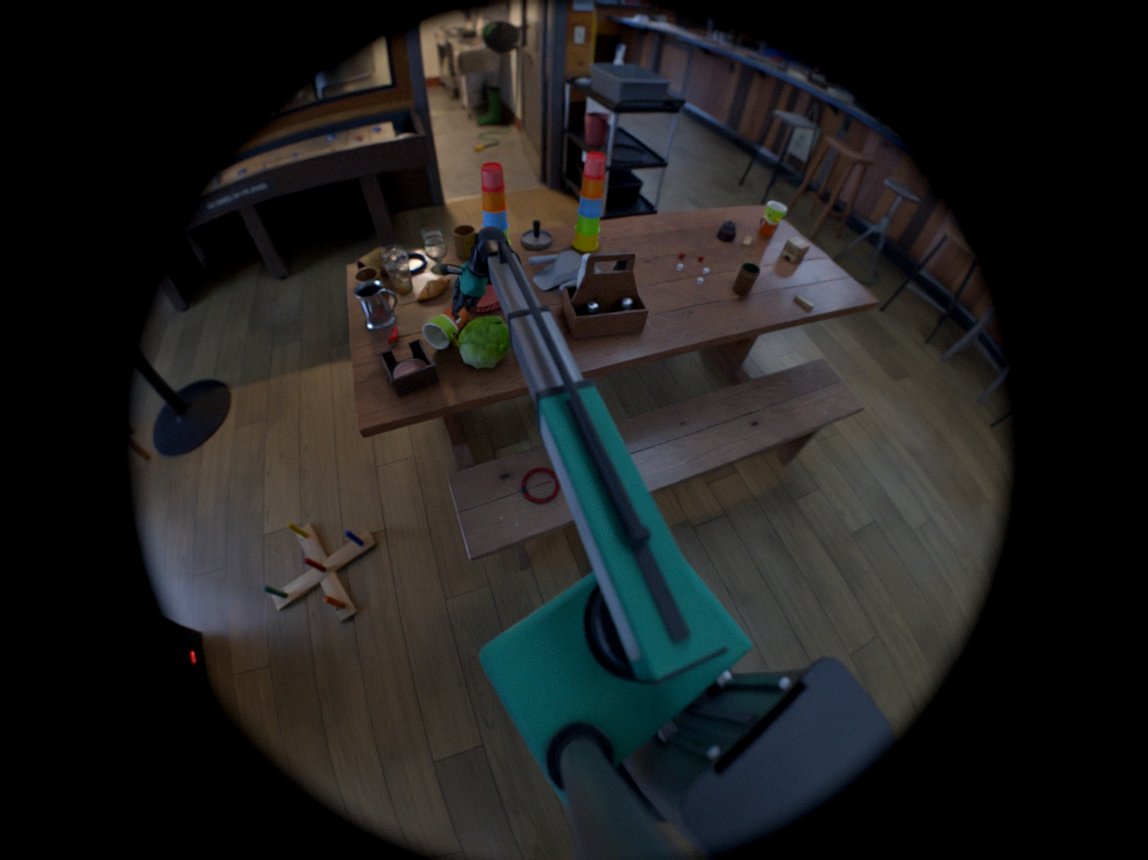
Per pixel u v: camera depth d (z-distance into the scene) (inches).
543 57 99.09
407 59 84.07
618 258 43.19
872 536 67.49
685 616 16.61
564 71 100.33
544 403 22.45
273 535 61.35
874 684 53.56
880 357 94.64
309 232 111.27
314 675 50.81
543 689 19.88
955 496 73.04
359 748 46.40
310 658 51.98
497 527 46.86
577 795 10.18
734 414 58.41
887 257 124.49
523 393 44.69
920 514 70.38
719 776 12.94
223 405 74.15
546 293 52.86
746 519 68.27
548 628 21.58
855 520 69.13
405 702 50.25
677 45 176.51
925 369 93.91
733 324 51.76
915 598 61.20
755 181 148.71
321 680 50.56
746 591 61.40
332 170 79.75
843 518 69.25
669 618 16.43
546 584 60.48
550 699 19.63
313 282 97.58
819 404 60.65
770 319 52.98
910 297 112.42
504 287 28.93
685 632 16.14
